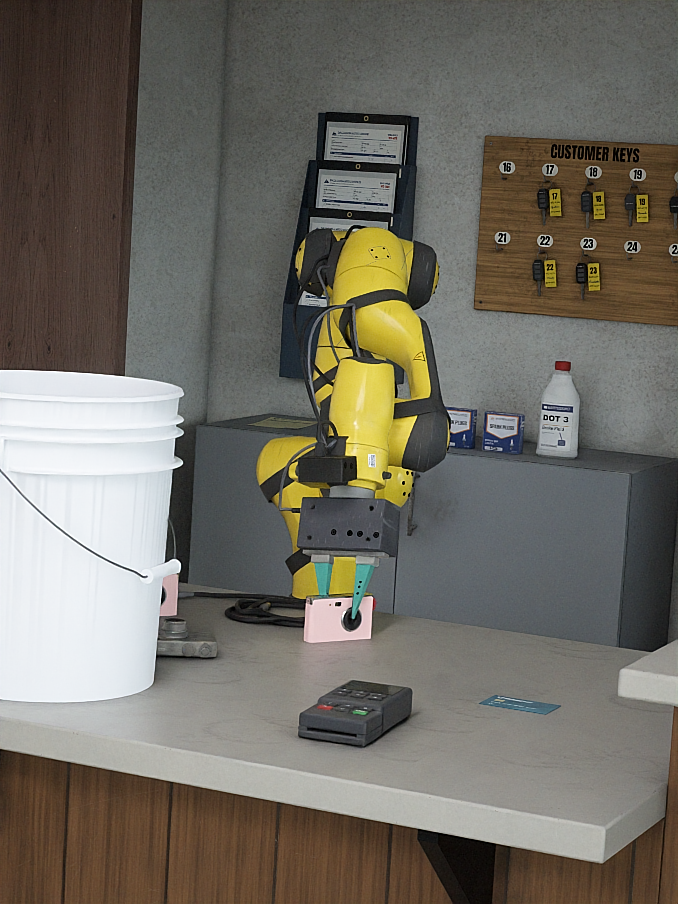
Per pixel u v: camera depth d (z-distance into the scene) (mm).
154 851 2713
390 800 2349
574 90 5956
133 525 2644
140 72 5985
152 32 6018
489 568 5710
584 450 5966
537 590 5660
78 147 4490
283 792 2402
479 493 5705
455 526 5741
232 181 6411
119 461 2614
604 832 2252
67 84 4490
